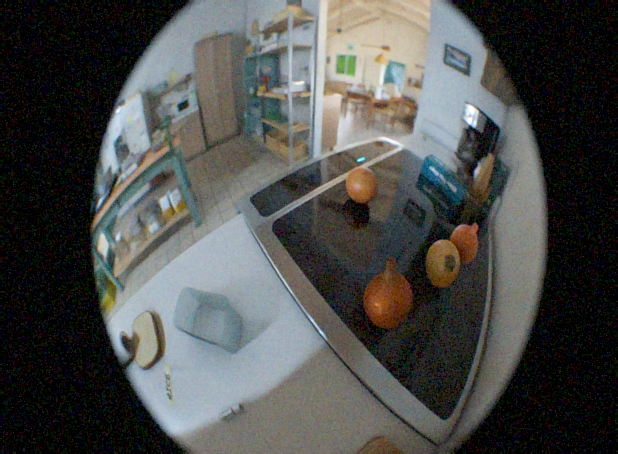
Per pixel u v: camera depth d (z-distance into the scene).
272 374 0.188
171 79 1.556
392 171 0.522
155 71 1.102
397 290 0.189
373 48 4.629
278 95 1.596
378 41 4.275
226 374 0.173
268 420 0.142
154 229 1.135
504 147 0.412
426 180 0.518
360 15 3.488
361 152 0.610
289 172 0.503
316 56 1.408
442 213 0.408
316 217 0.366
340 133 3.333
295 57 1.622
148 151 0.916
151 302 0.203
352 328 0.228
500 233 0.324
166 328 0.185
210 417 0.119
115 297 0.683
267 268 0.296
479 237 0.357
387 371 0.184
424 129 0.991
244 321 0.232
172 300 0.223
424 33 2.470
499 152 0.497
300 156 2.200
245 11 1.667
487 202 0.472
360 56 5.269
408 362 0.188
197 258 0.292
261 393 0.167
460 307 0.233
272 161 2.428
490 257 0.308
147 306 0.194
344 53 5.704
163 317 0.196
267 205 0.390
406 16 1.980
